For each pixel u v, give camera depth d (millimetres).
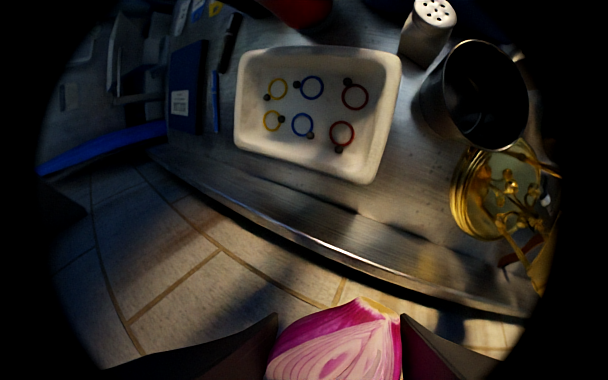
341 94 201
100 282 122
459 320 147
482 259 169
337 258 195
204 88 316
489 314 132
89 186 299
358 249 193
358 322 53
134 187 356
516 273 122
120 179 376
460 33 82
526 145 72
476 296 114
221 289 195
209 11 214
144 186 371
